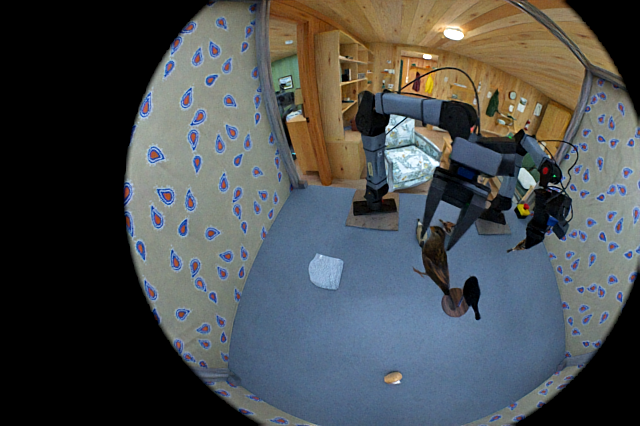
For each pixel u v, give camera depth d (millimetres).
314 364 226
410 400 153
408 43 2248
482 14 485
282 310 333
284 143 571
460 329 326
